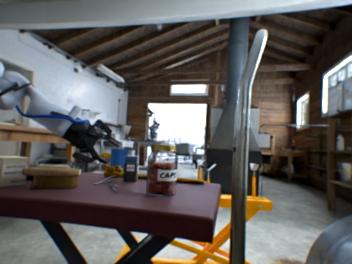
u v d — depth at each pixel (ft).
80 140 2.256
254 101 26.180
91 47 18.312
